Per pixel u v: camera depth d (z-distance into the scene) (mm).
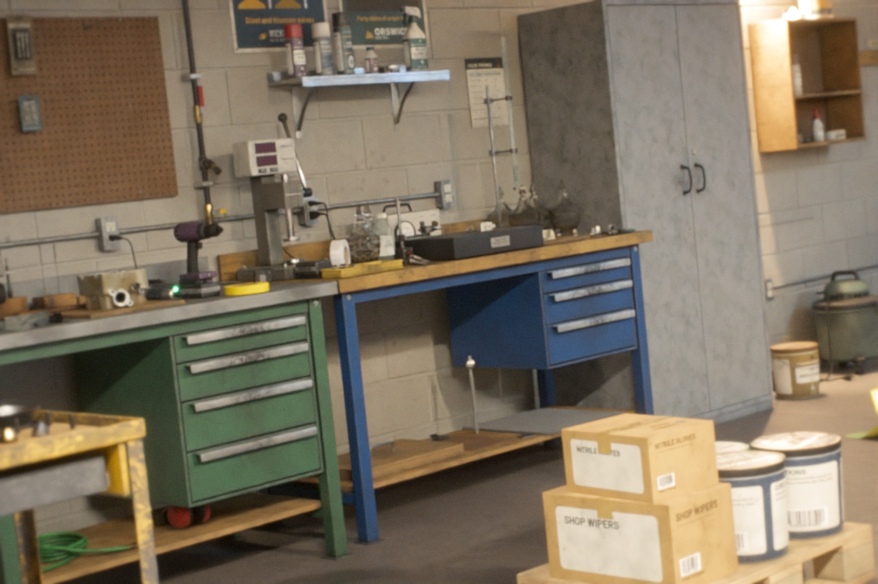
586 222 6561
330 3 6023
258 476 4929
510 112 6123
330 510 5118
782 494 4050
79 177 5251
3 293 4569
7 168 5075
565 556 4040
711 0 6844
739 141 6969
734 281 6932
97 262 5322
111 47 5341
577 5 6450
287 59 5759
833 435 4312
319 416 5098
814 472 4184
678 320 6663
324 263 5329
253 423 4918
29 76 5133
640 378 6276
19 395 5121
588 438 3960
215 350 4825
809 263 8169
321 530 5565
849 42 8121
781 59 7716
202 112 5523
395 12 6242
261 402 4940
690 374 6713
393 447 5737
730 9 6935
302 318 5011
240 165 5528
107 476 2793
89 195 5276
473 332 6164
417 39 6122
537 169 6719
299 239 5528
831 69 8214
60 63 5209
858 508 5105
